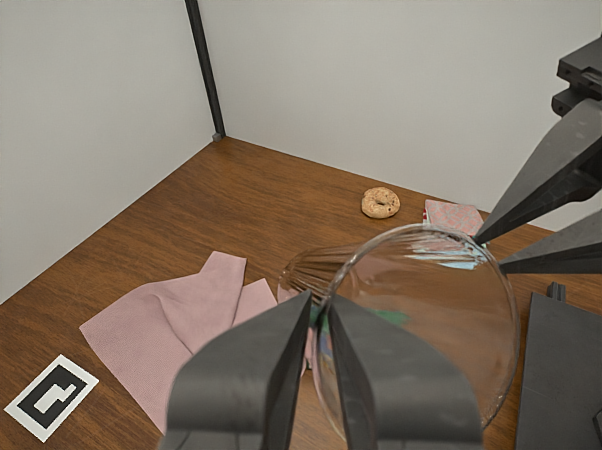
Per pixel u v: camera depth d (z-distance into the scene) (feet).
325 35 2.235
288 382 0.356
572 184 0.585
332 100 2.516
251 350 0.266
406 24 1.969
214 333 1.832
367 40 2.127
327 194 2.692
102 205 2.479
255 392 0.220
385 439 0.212
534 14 1.680
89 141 2.240
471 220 2.362
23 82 1.831
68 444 1.576
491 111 2.046
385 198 2.546
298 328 0.352
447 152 2.343
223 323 1.877
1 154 1.851
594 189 0.599
